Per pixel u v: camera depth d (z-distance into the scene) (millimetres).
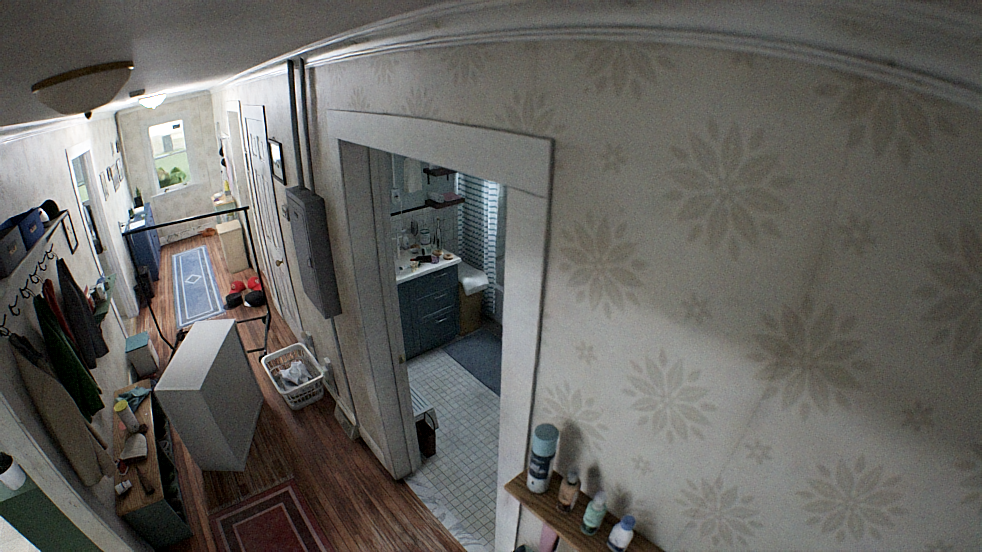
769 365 528
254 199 3487
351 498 2242
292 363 3121
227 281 4627
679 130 541
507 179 830
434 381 3265
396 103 1089
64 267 1658
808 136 403
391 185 3267
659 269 640
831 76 354
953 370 305
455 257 3358
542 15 625
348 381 2475
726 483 631
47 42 308
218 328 2478
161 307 4003
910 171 313
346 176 1529
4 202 1118
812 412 483
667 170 577
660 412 716
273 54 1497
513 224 857
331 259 1929
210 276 4720
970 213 263
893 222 346
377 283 1812
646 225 635
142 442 1821
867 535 415
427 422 2726
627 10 511
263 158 2784
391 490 2326
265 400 2922
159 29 497
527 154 767
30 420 960
